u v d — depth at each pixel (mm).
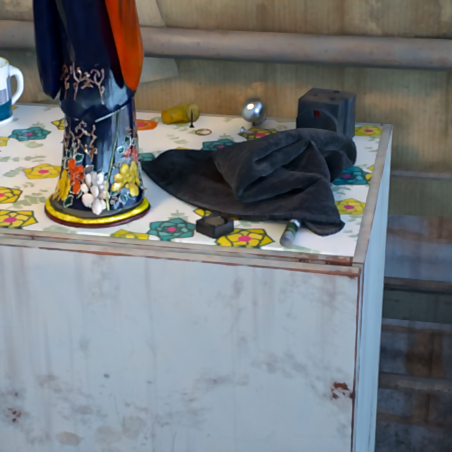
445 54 1451
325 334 1096
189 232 1142
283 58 1501
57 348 1171
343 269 1072
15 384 1202
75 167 1164
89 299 1138
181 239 1126
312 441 1149
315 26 1539
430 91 1542
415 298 1710
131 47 1097
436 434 1824
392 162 1595
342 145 1293
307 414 1138
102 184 1159
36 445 1229
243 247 1114
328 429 1139
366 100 1566
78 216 1157
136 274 1114
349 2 1516
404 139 1578
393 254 1712
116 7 1065
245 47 1504
